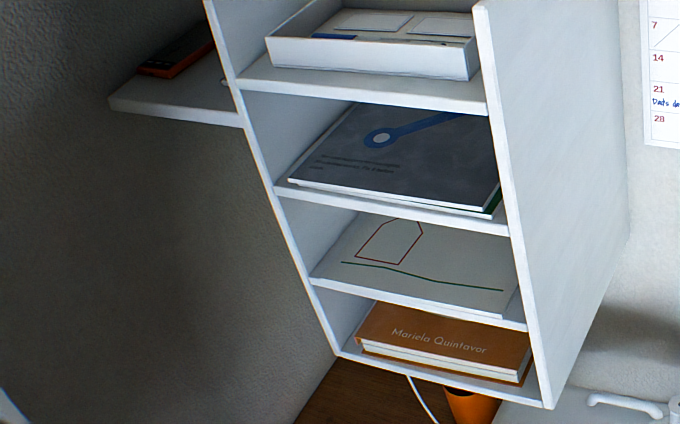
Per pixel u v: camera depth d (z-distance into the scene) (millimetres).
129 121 837
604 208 876
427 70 595
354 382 1328
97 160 792
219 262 1041
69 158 746
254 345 1137
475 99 571
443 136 735
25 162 681
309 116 740
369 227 822
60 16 700
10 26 634
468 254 784
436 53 583
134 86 800
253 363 1137
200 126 969
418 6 700
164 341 935
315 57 615
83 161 769
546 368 750
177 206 943
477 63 602
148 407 905
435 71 594
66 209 749
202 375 1018
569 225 762
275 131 691
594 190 828
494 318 721
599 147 824
